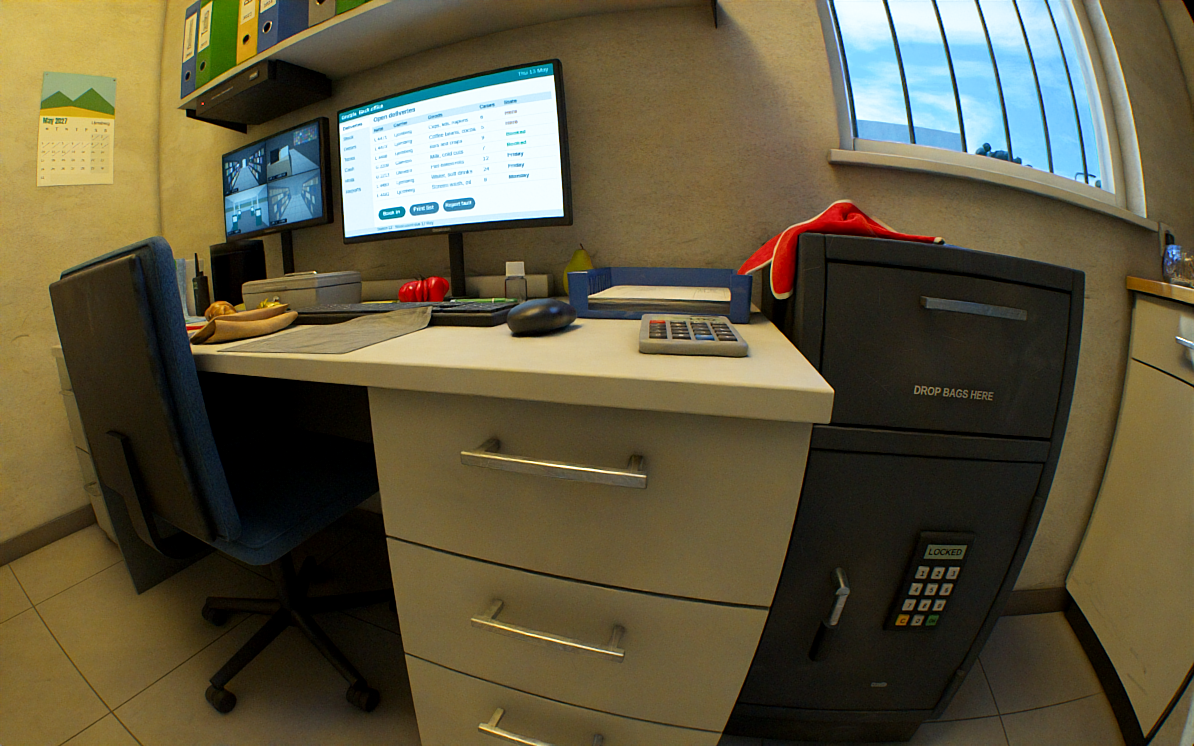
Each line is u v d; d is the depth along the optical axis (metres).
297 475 0.887
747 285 0.555
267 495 0.783
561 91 0.820
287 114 1.294
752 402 0.307
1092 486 0.466
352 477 0.871
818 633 0.494
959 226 0.608
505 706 0.534
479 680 0.541
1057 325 0.293
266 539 0.674
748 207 0.832
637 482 0.350
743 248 0.858
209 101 1.078
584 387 0.364
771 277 0.539
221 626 1.059
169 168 1.631
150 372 0.525
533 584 0.467
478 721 0.566
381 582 1.268
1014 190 0.507
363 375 0.461
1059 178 0.457
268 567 1.332
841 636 0.522
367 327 0.689
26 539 1.256
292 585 0.972
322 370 0.485
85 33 1.203
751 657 0.372
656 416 0.372
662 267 0.907
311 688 0.883
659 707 0.432
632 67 0.857
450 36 0.967
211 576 1.270
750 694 0.609
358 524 1.539
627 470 0.358
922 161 0.601
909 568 0.449
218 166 1.486
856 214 0.457
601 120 0.921
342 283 1.062
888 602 0.479
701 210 0.879
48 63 1.114
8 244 1.163
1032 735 0.300
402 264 1.235
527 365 0.396
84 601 1.074
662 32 0.803
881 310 0.432
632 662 0.435
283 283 1.026
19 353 1.252
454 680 0.562
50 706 0.680
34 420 1.316
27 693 0.690
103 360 0.596
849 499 0.493
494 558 0.481
